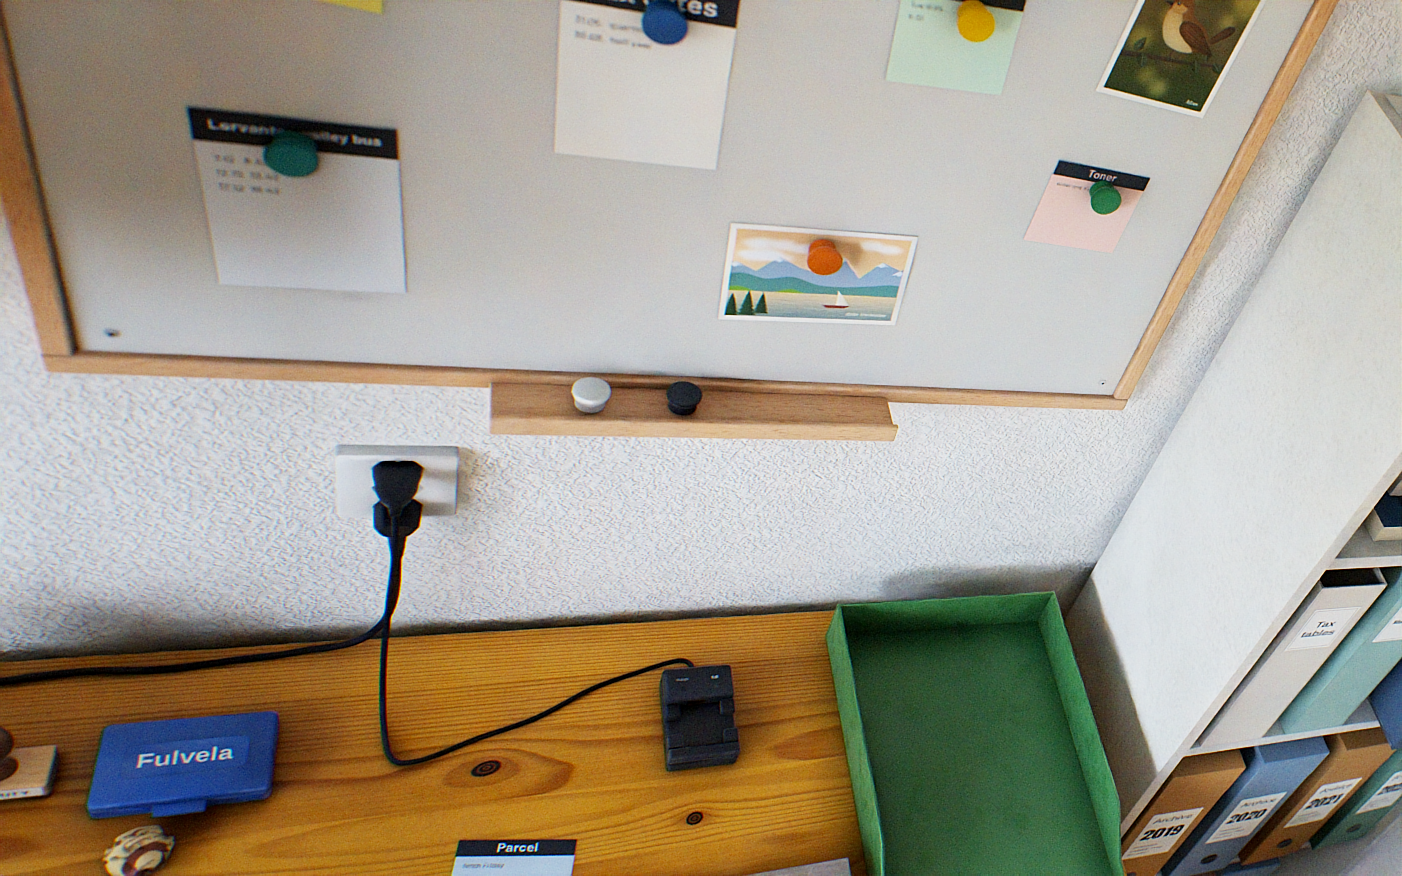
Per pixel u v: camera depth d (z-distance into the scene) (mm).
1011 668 1416
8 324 813
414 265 878
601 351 996
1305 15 1009
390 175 821
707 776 1180
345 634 1144
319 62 753
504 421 943
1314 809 1660
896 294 1067
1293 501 1160
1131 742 1417
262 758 1008
